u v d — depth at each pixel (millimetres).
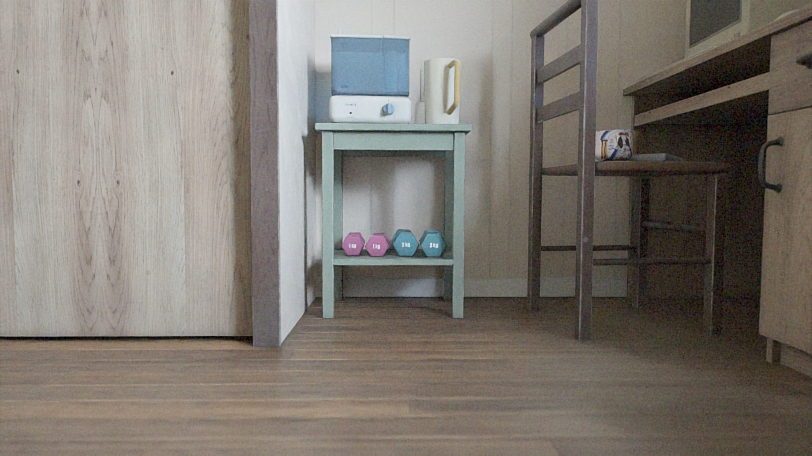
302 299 1728
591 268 1442
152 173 1404
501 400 1027
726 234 2024
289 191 1509
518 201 2047
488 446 840
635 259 1468
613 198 2055
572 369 1211
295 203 1601
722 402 1022
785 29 1192
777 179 1212
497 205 2045
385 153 1971
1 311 1414
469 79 2017
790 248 1172
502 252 2056
